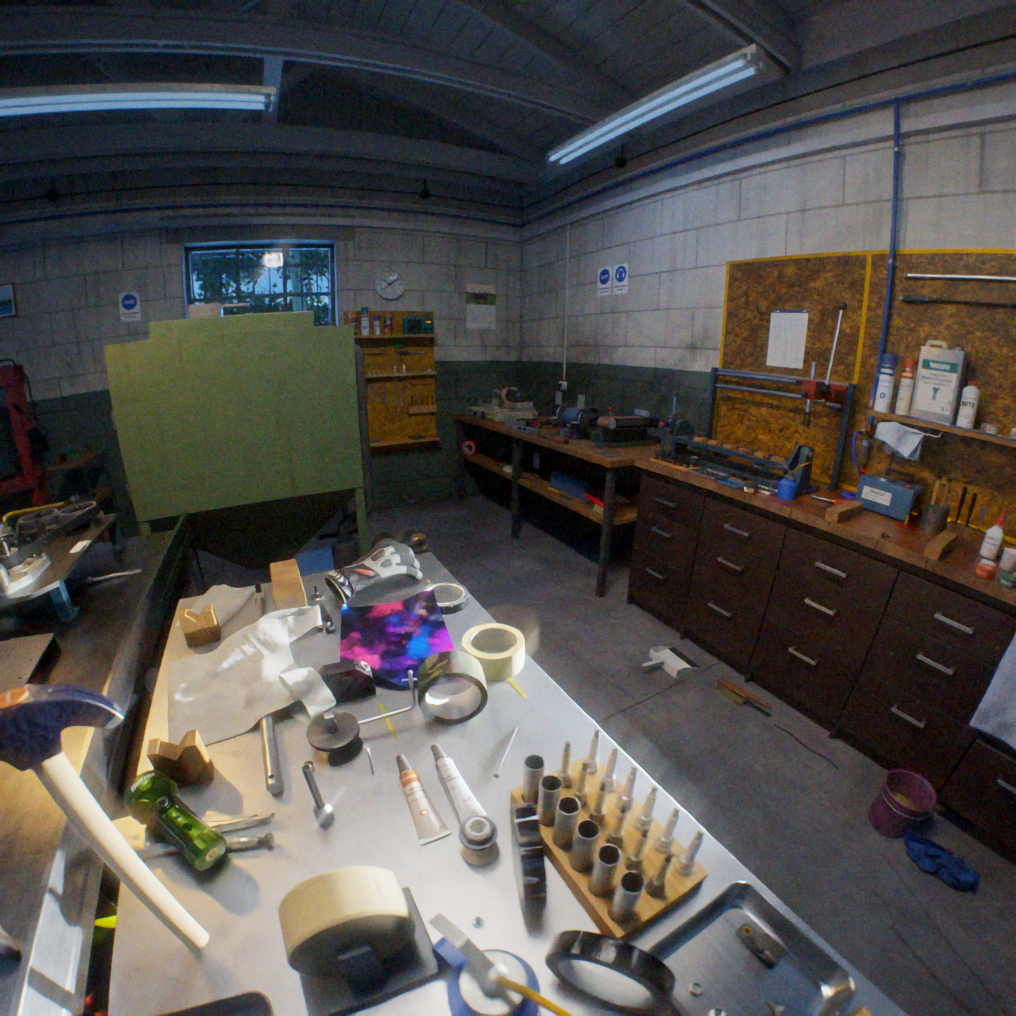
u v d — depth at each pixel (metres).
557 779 0.458
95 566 1.060
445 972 0.325
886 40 1.122
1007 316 1.135
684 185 2.258
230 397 1.388
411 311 3.659
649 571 2.361
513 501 3.468
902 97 1.148
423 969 0.319
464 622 0.919
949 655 1.133
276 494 1.579
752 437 2.312
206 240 2.698
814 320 1.847
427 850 0.454
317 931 0.260
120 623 0.814
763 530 1.746
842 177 1.523
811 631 1.602
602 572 2.651
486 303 3.962
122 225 2.332
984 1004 0.592
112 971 0.264
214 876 0.386
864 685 1.414
